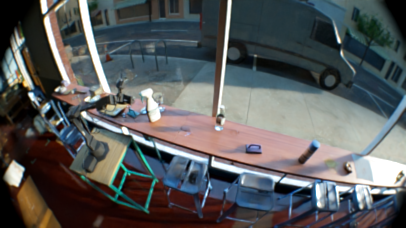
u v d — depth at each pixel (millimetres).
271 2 2966
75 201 1370
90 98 1313
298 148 979
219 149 970
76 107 684
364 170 772
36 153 1727
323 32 2913
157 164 2000
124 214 1425
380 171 723
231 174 1806
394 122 579
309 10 2691
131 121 1119
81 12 819
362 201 814
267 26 3483
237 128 1111
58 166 1685
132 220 1389
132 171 1878
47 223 940
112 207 1457
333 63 3347
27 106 2862
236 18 3609
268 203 973
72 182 1563
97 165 889
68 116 635
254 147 965
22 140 1836
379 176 690
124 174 1700
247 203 983
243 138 1042
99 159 918
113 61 4885
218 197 1703
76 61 5565
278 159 915
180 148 2059
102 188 1617
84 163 827
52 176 1521
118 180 1748
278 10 3053
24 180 1213
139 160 2019
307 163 882
